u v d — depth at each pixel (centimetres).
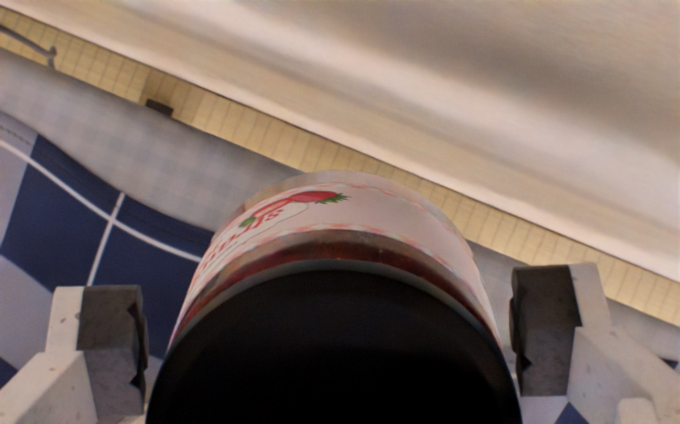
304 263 23.9
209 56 71.7
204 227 58.1
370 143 102.5
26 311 58.6
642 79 22.1
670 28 17.3
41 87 58.7
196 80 124.7
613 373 23.3
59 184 58.4
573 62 23.3
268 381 23.7
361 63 39.8
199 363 23.6
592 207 65.5
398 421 23.9
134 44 98.7
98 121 58.5
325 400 23.8
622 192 48.1
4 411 22.6
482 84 32.3
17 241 58.6
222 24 46.6
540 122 35.6
